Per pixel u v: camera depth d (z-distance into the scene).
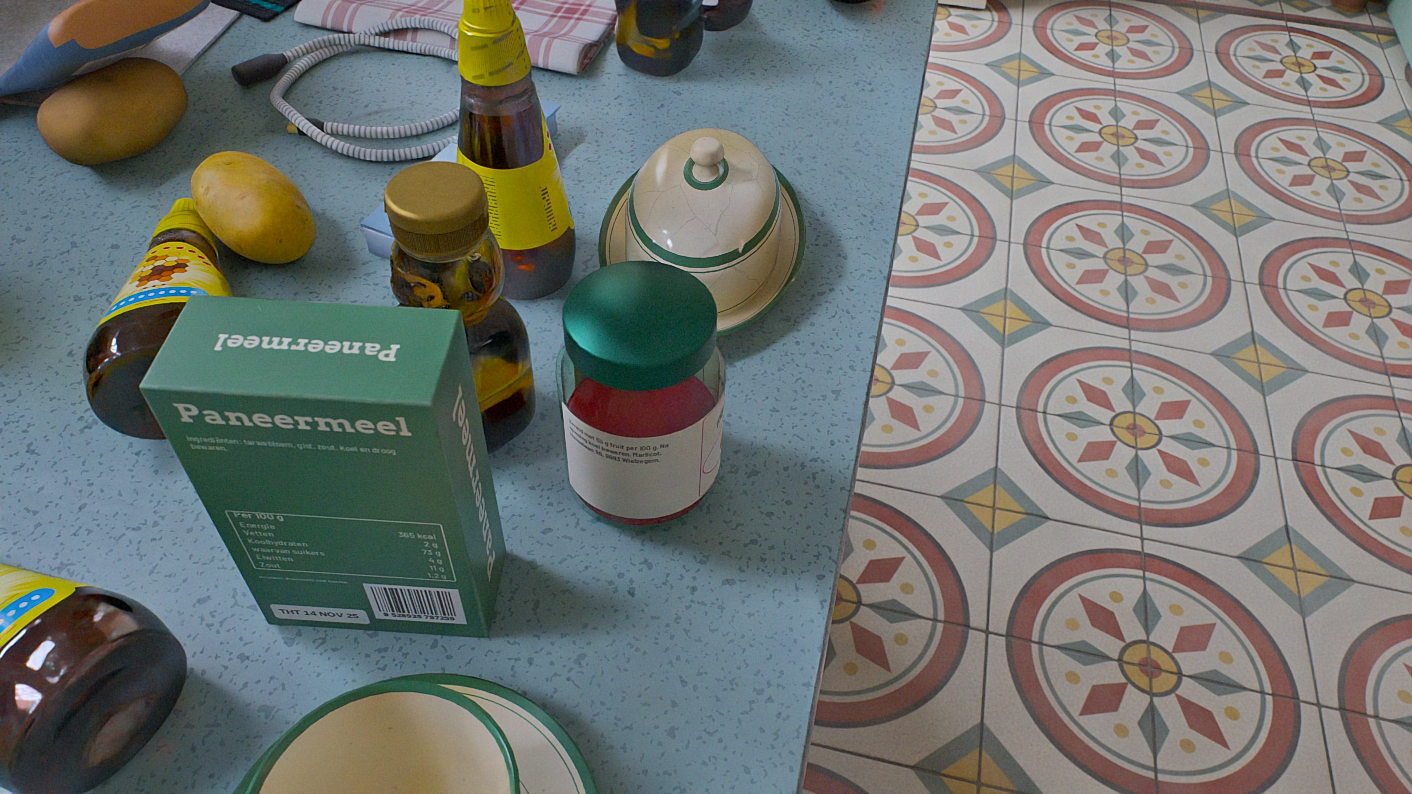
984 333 1.678
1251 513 1.452
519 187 0.532
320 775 0.361
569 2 0.801
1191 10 2.434
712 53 0.770
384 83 0.728
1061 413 1.567
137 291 0.499
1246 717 1.247
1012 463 1.499
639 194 0.571
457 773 0.380
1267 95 2.193
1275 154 2.046
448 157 0.636
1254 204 1.934
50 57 0.595
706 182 0.567
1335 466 1.514
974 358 1.639
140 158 0.661
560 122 0.703
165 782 0.397
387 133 0.678
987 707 1.245
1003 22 2.370
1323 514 1.455
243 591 0.454
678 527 0.484
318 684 0.426
